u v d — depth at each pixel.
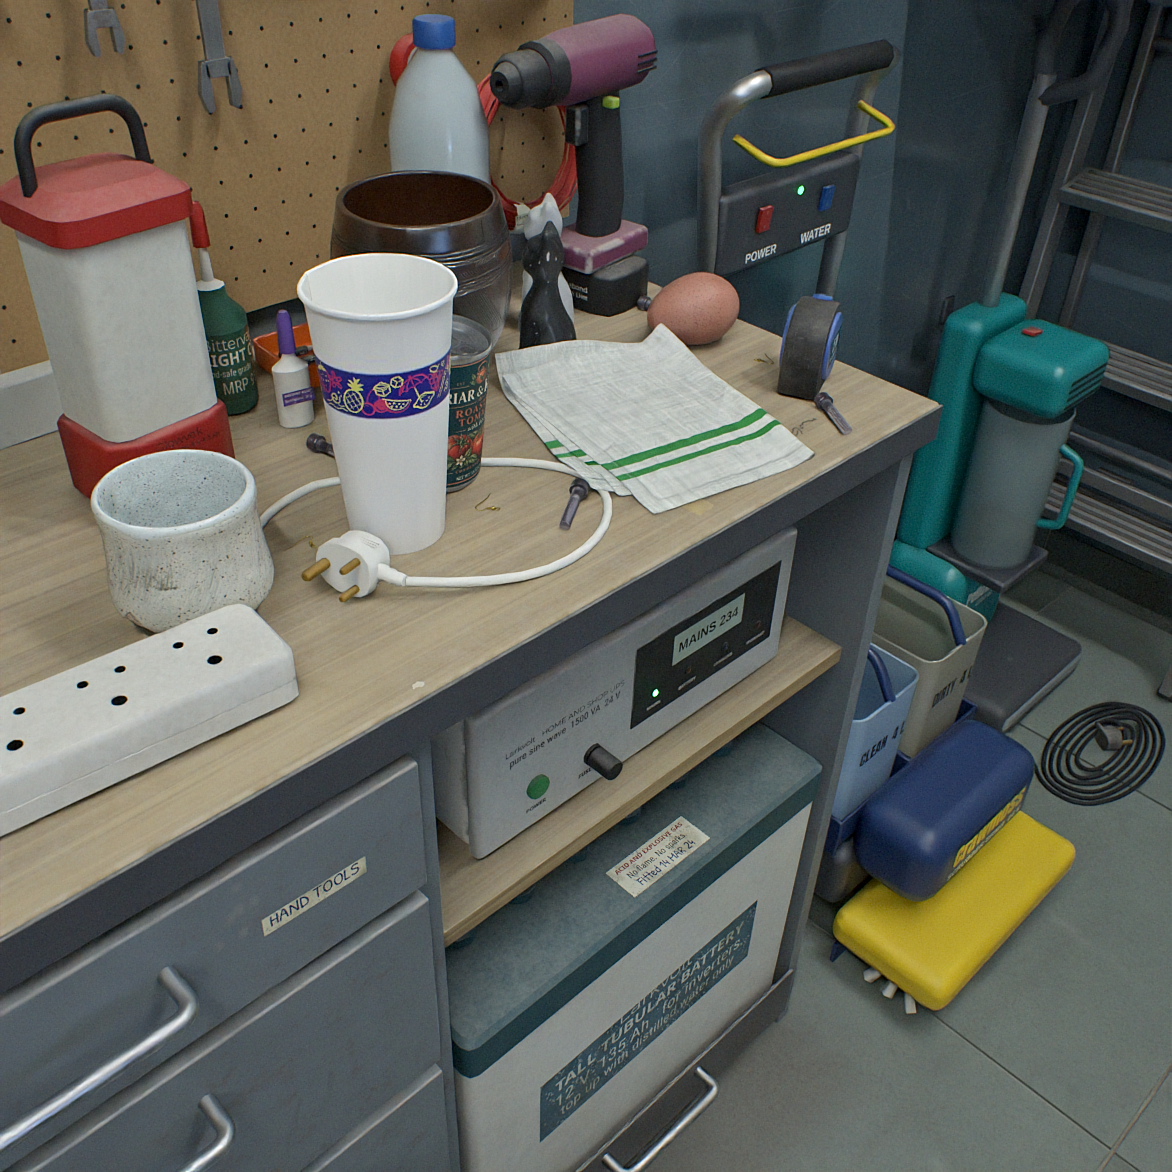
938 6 1.445
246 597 0.652
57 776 0.549
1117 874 1.644
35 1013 0.541
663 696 0.944
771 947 1.303
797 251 1.472
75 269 0.658
